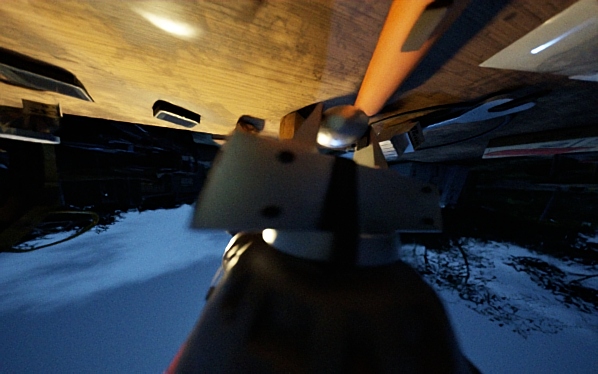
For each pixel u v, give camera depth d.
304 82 0.144
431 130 0.241
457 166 2.838
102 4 0.087
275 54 0.114
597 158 1.284
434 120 0.206
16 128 0.170
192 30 0.099
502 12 0.079
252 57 0.118
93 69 0.143
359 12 0.083
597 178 1.709
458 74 0.123
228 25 0.095
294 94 0.165
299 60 0.118
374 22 0.088
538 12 0.079
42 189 0.822
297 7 0.083
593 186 1.363
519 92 0.140
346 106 0.084
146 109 0.226
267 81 0.146
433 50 0.103
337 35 0.097
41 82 0.154
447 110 0.179
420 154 0.410
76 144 1.003
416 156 0.437
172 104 0.205
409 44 0.075
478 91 0.142
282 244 0.051
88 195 3.314
